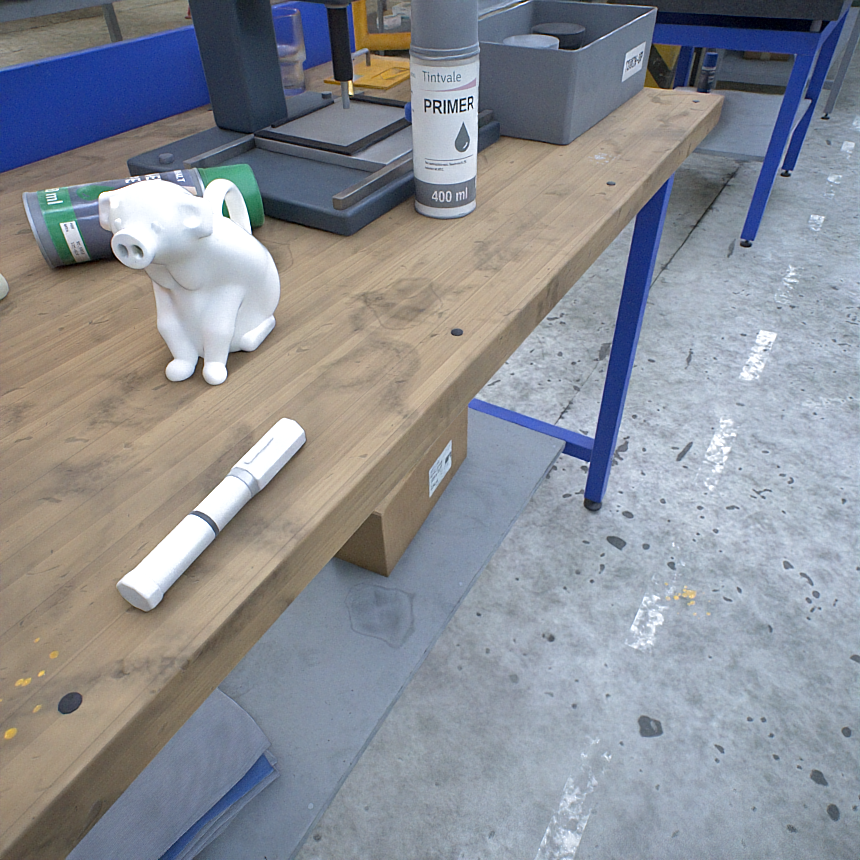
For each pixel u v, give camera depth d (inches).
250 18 30.91
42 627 13.45
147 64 37.18
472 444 58.72
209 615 13.56
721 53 148.57
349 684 41.96
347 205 26.53
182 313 18.82
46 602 13.90
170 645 13.07
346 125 32.89
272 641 44.36
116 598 13.92
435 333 21.36
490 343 20.99
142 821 33.58
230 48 31.08
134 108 37.31
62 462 17.10
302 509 15.69
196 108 40.65
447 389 19.26
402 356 20.42
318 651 43.73
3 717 12.08
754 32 86.66
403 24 195.36
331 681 42.14
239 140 31.53
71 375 19.97
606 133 35.81
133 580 13.23
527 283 23.72
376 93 42.61
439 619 45.35
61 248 23.96
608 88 36.60
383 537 45.15
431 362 20.15
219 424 18.12
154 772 35.28
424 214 28.17
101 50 34.85
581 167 32.15
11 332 21.82
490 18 38.69
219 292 18.67
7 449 17.51
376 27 192.84
